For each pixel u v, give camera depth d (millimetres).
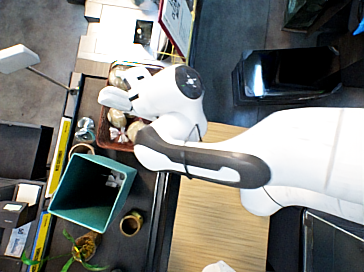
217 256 788
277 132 199
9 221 697
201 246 793
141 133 297
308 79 1366
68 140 791
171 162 271
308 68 1375
